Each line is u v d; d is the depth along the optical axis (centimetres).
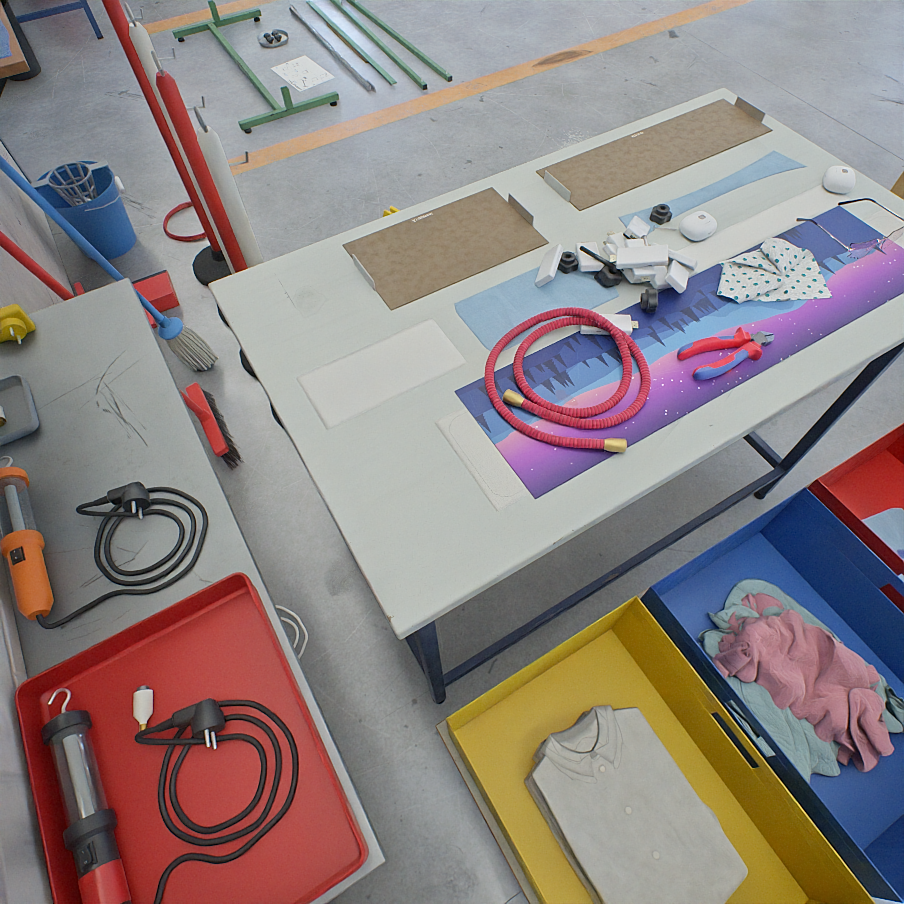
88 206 211.1
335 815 65.3
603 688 109.7
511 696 109.2
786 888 93.8
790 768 86.4
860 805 99.6
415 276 101.2
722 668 106.8
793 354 91.4
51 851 60.7
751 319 95.0
